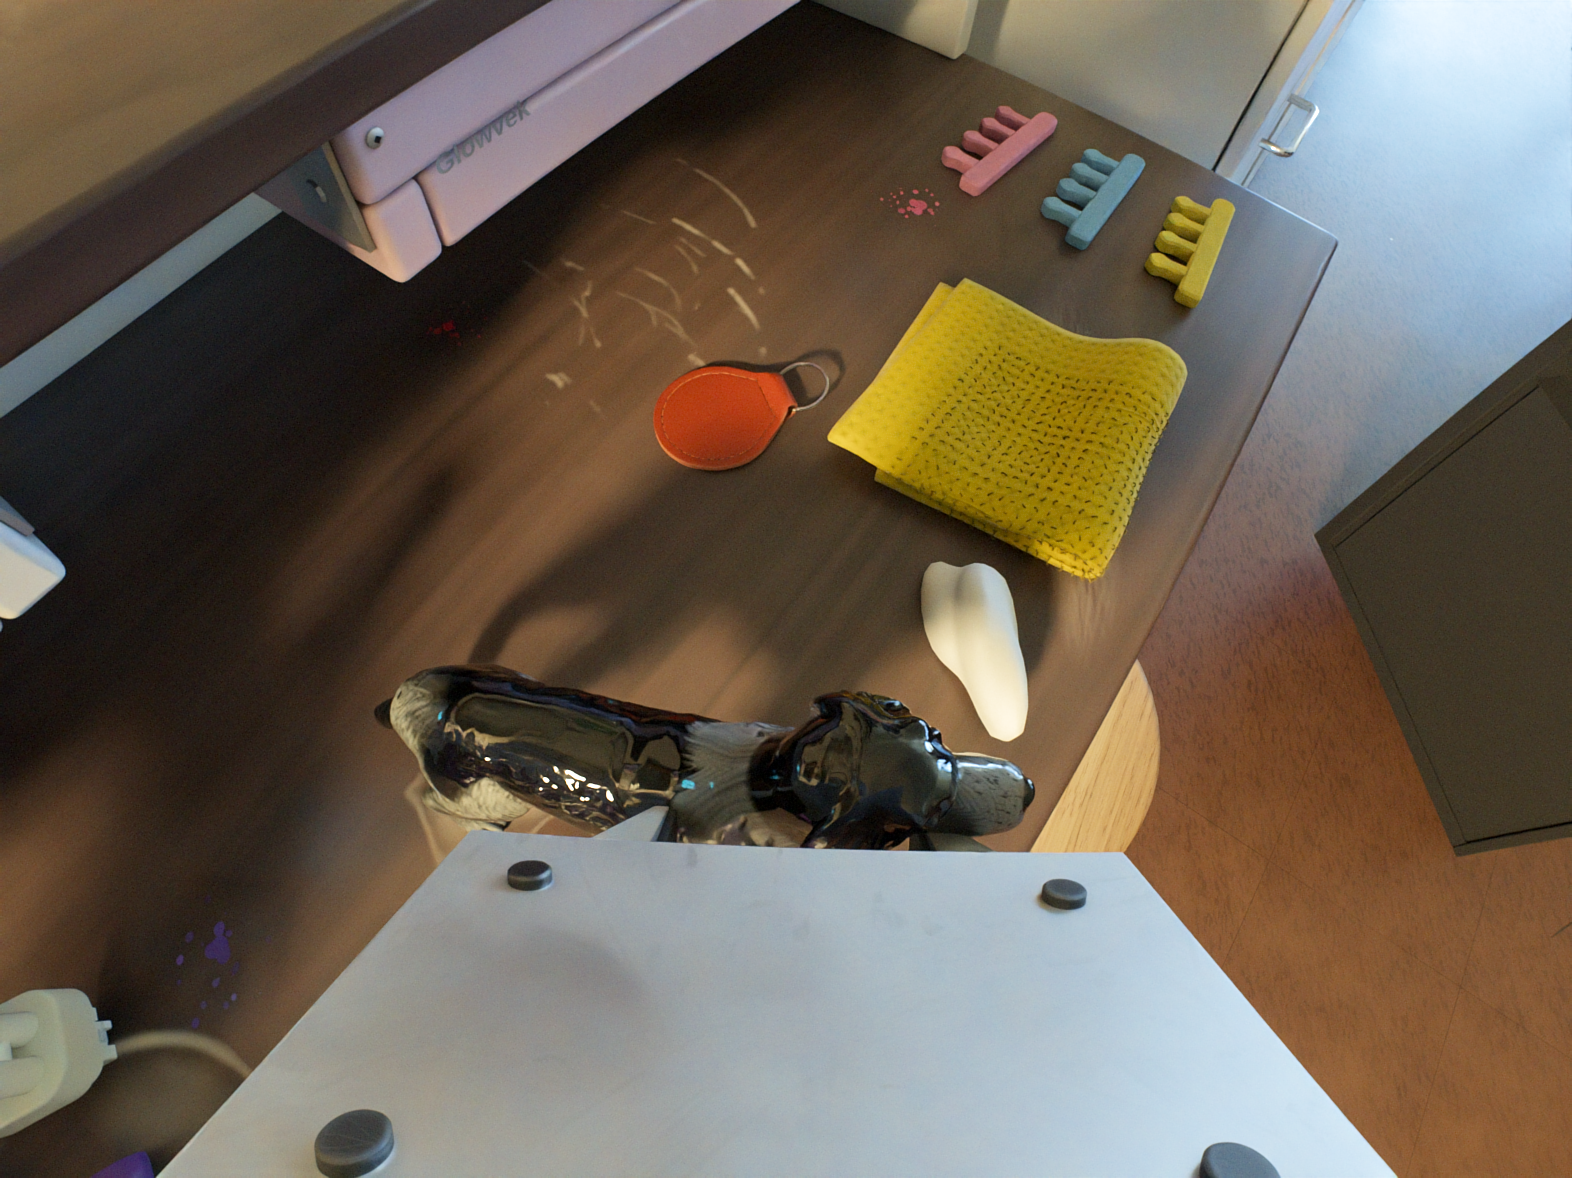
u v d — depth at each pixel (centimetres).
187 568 32.3
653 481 35.1
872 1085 7.2
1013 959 9.4
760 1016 8.3
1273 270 43.3
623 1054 7.5
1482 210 167.9
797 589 33.3
